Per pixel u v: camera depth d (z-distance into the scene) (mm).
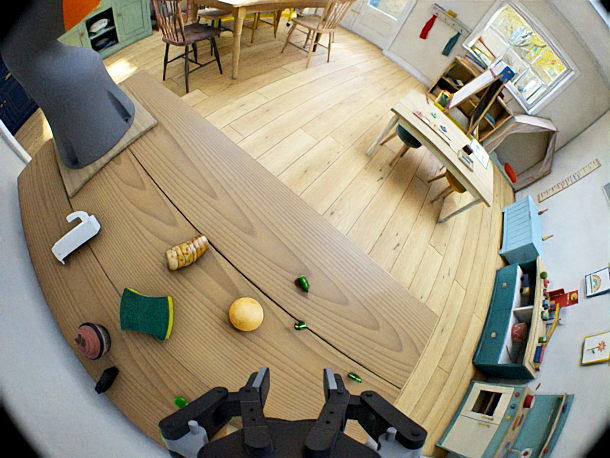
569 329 717
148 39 1593
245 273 340
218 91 1483
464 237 1646
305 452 57
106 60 1311
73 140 234
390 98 2138
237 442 61
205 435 65
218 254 338
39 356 92
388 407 90
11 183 172
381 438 69
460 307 1364
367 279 396
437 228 1571
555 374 596
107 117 280
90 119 243
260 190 402
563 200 1420
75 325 199
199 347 273
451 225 1641
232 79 1579
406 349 361
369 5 2333
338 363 322
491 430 615
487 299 1485
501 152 2567
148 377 223
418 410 979
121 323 223
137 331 247
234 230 361
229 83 1550
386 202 1503
